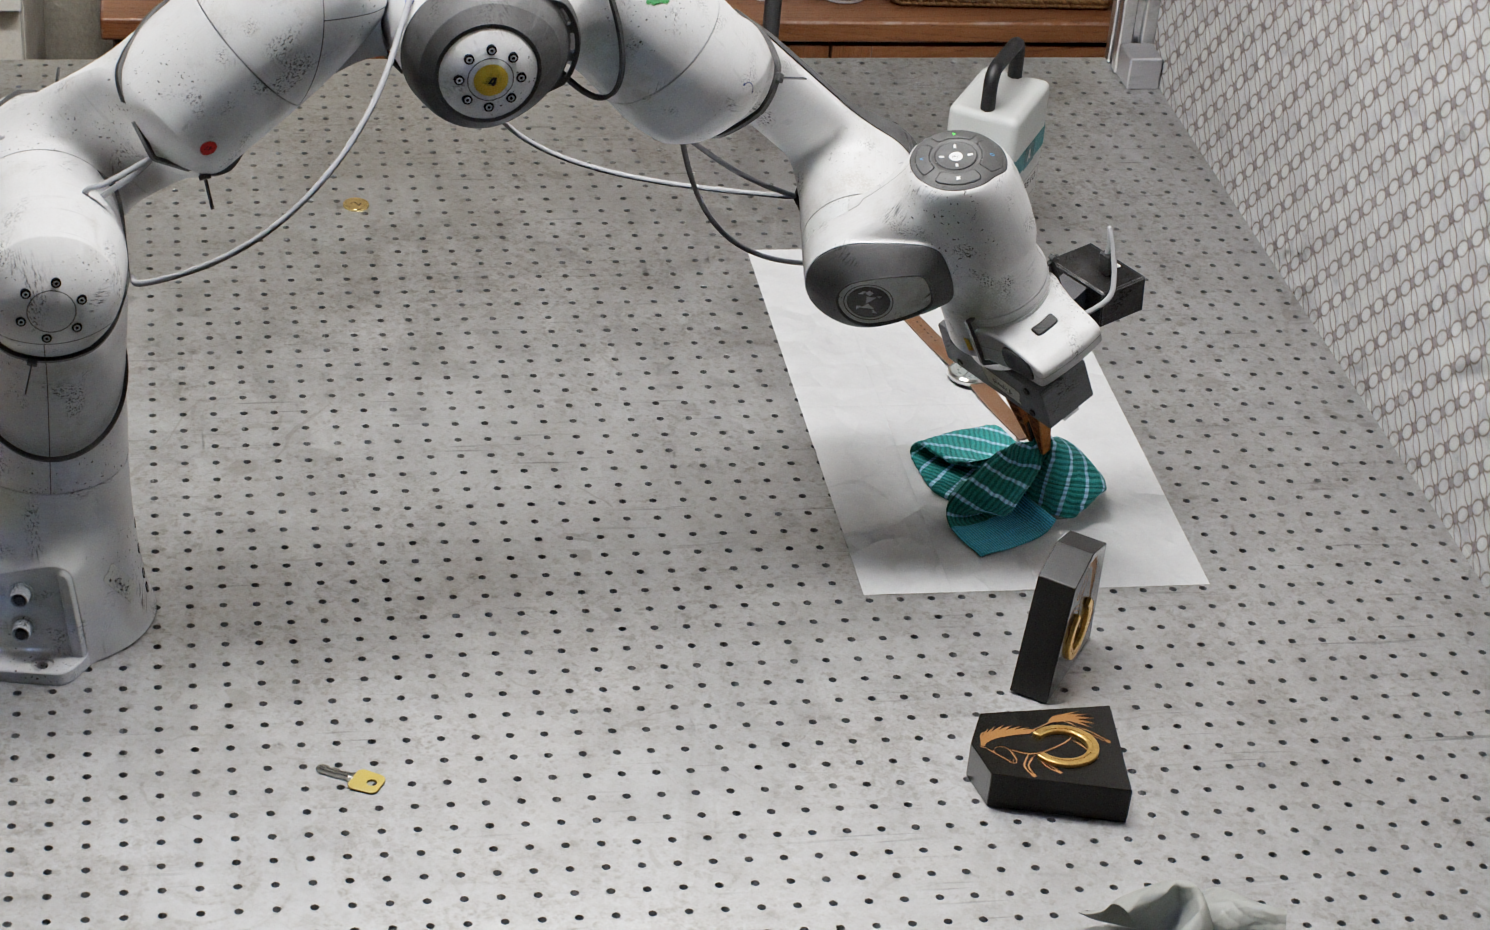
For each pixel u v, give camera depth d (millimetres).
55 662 2192
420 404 2552
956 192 2204
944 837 2120
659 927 2016
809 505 2468
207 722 2164
